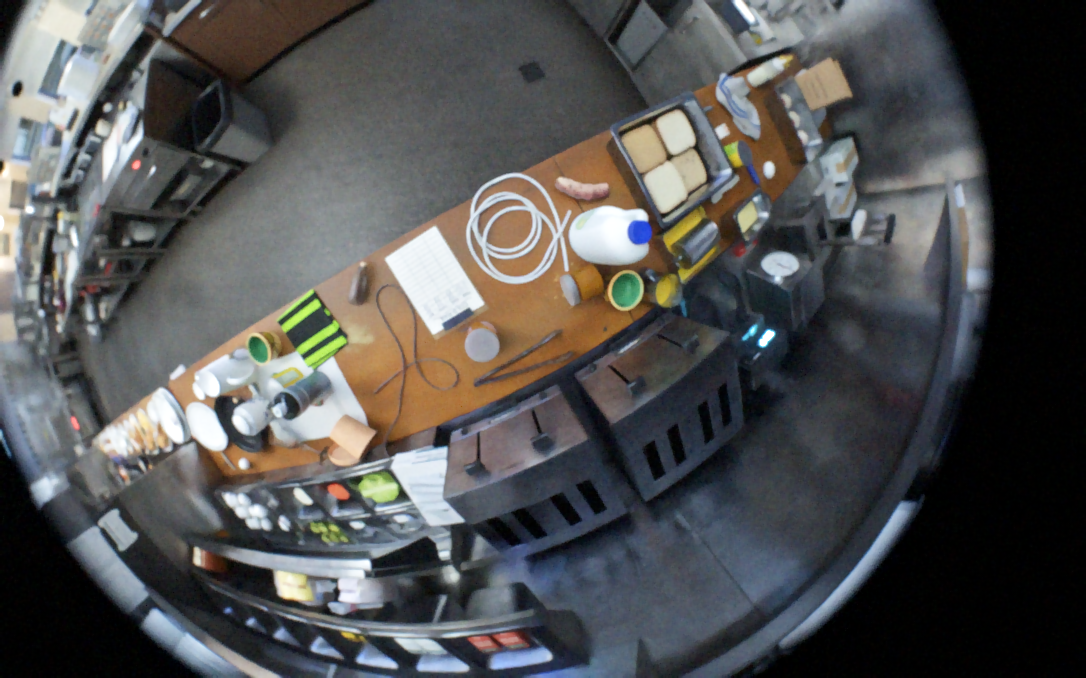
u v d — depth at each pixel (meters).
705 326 0.490
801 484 0.188
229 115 1.076
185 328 1.531
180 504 0.360
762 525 0.185
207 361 0.659
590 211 0.607
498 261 0.667
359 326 0.664
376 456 0.601
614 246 0.462
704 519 0.303
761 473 0.298
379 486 0.571
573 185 0.631
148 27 0.551
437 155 1.558
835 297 0.480
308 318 0.659
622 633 0.136
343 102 1.565
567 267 0.660
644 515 0.414
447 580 0.420
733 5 0.583
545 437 0.443
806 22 0.514
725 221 0.629
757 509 0.228
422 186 1.554
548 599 0.291
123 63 0.643
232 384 0.545
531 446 0.464
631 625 0.147
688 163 0.643
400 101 1.565
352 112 1.564
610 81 1.570
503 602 0.239
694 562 0.218
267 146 1.510
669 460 0.409
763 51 0.666
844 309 0.413
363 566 0.277
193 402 0.654
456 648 0.144
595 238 0.502
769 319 0.591
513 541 0.425
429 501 0.504
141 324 1.528
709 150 0.615
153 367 1.519
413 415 0.659
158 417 0.595
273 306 1.539
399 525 0.565
